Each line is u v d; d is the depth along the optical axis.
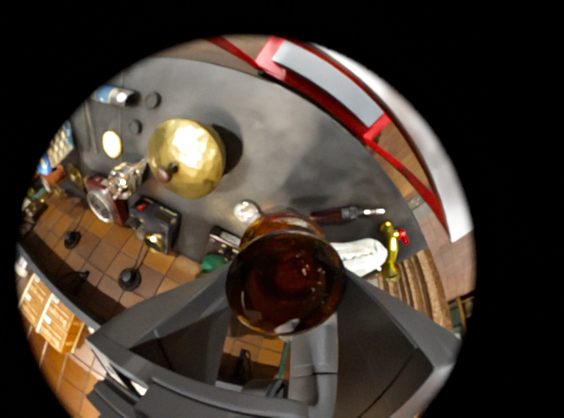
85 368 0.257
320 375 0.118
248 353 0.503
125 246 0.473
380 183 0.176
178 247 0.524
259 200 0.290
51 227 0.329
